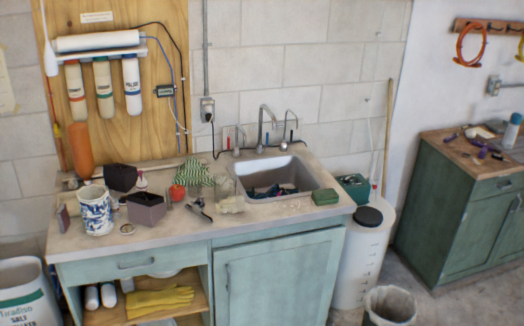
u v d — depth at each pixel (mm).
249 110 1934
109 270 1454
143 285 1837
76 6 1456
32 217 1854
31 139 1674
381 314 2129
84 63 1573
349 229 1987
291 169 1987
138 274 1504
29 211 1834
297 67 1898
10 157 1680
